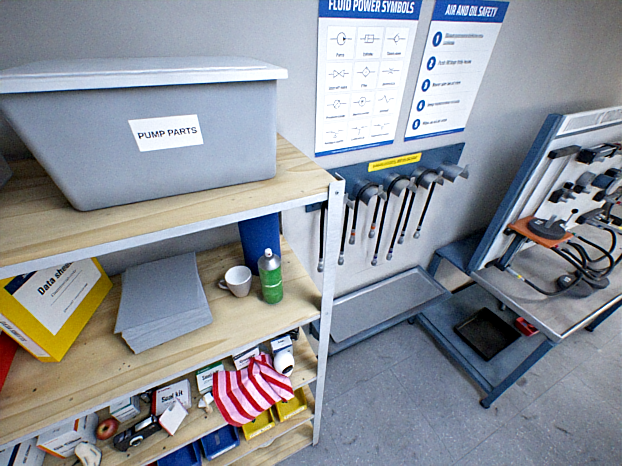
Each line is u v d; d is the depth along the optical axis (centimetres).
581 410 179.6
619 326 231.4
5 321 56.5
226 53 71.3
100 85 35.8
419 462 157.2
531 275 161.9
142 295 72.8
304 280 90.3
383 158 116.5
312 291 86.5
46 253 38.5
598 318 219.4
